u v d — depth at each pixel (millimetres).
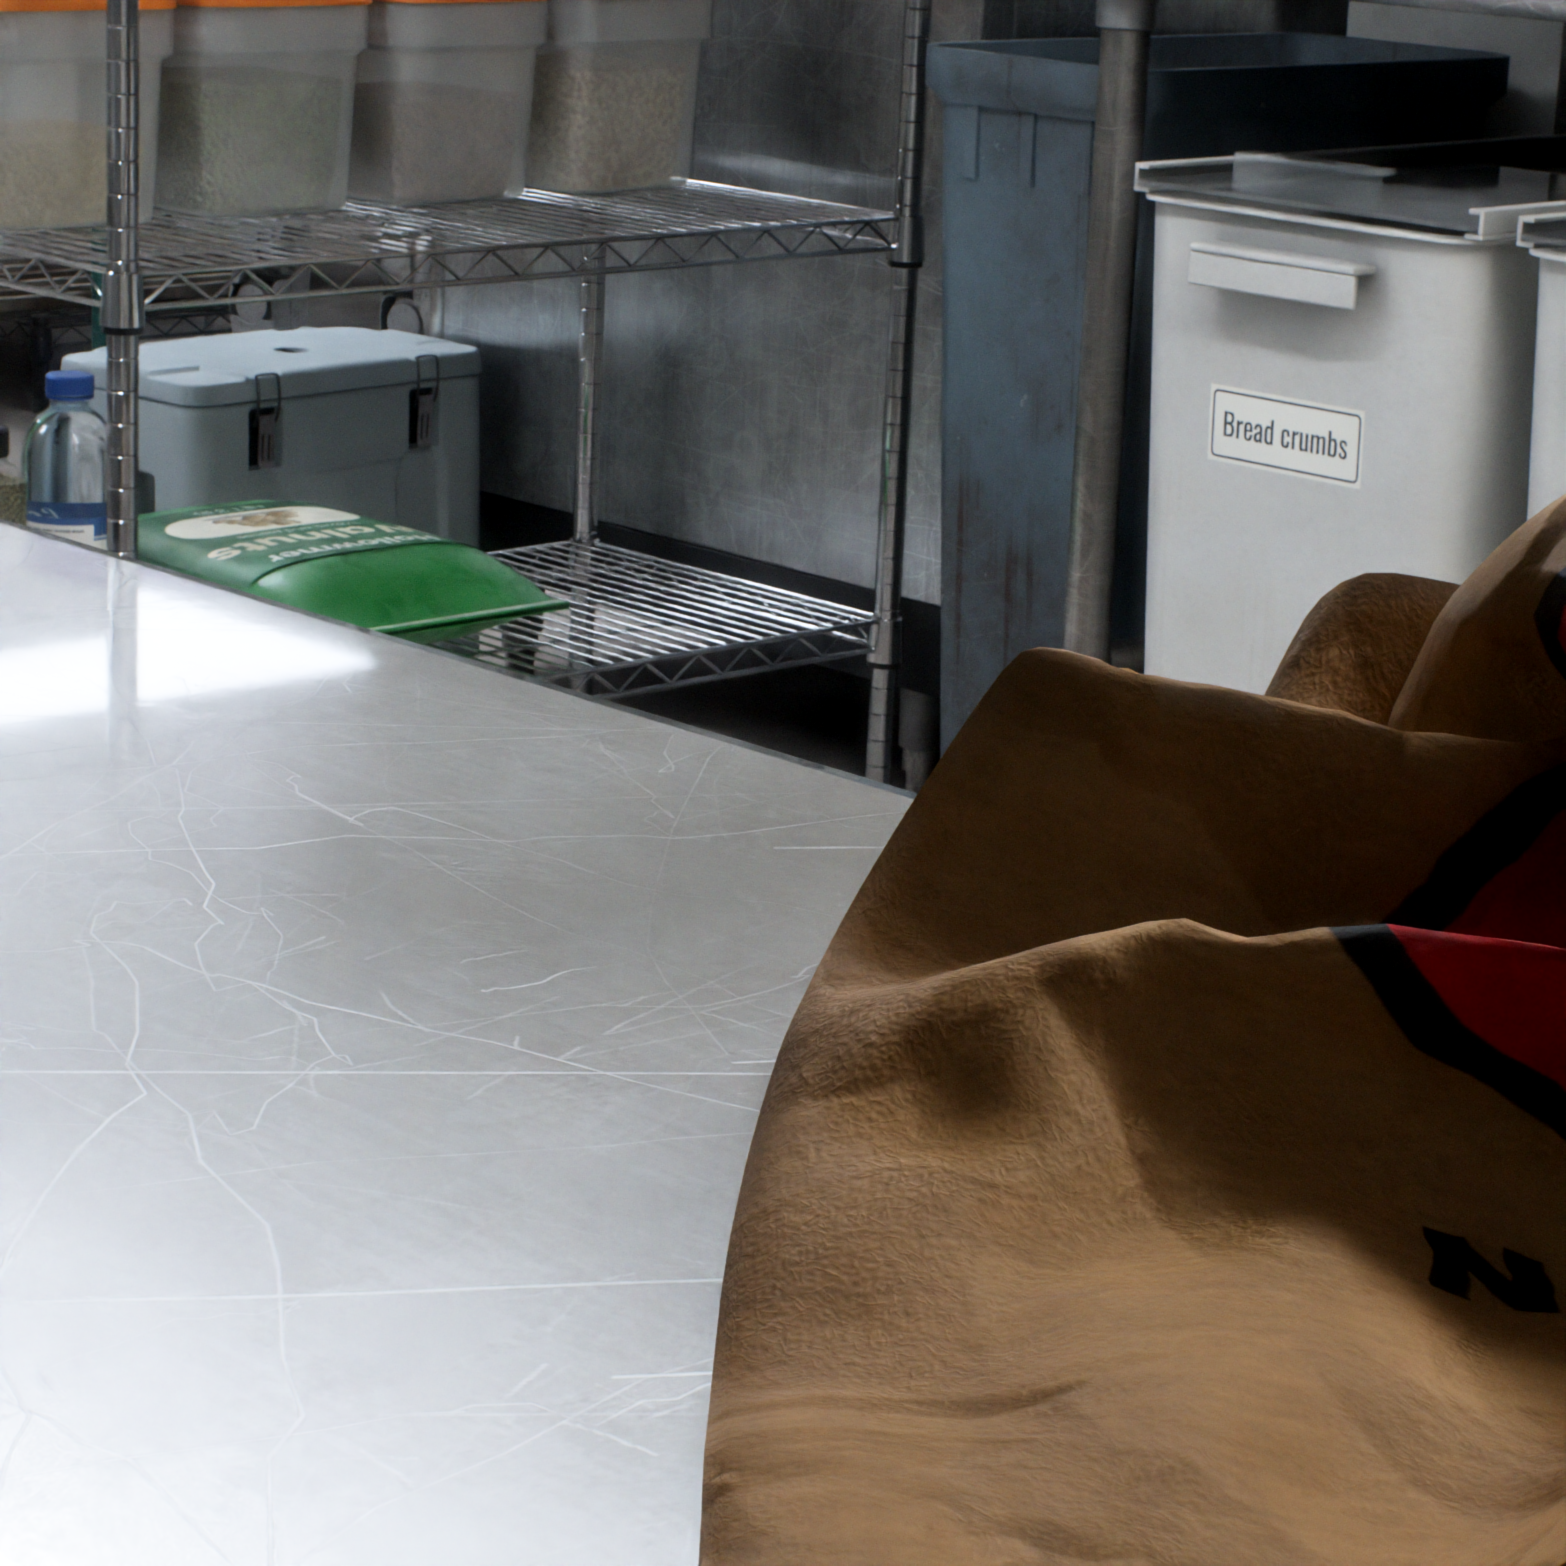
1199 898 412
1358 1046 388
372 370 4121
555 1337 361
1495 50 3868
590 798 542
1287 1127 386
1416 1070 387
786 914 493
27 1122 409
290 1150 405
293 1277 372
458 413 4226
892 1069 384
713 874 509
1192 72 3453
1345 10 4063
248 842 513
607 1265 379
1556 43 3817
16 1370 349
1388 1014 384
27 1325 359
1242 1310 353
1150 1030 389
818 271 3899
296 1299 367
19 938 469
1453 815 406
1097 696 417
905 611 3888
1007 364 3607
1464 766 407
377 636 631
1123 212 3297
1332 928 388
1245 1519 322
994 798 417
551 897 496
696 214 3635
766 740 4218
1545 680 423
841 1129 380
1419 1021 383
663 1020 451
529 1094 425
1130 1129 381
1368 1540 323
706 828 530
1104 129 3283
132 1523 321
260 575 3470
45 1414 340
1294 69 3549
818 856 519
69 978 456
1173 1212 375
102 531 3517
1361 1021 386
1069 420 3566
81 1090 419
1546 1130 385
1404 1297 364
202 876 498
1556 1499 326
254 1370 351
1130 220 3302
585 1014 452
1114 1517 318
